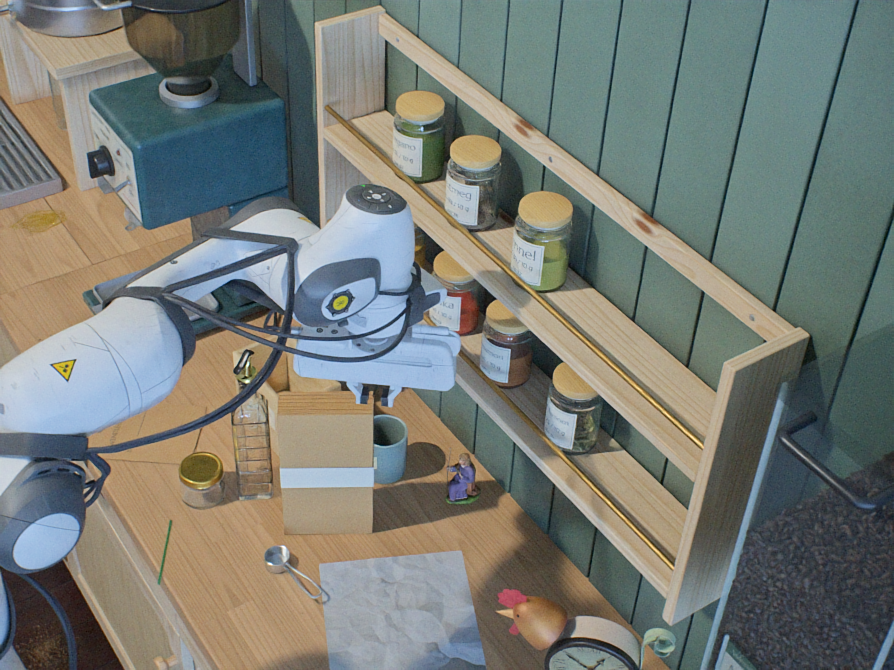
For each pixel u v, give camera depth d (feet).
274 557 6.197
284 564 6.103
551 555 6.278
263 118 6.731
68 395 4.129
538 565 6.229
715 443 4.337
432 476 6.644
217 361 7.247
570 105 4.970
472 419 6.611
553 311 4.950
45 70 9.192
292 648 5.815
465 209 5.430
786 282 4.288
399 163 5.736
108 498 6.551
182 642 6.808
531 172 5.360
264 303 4.880
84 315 7.504
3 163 8.573
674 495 5.285
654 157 4.649
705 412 4.723
